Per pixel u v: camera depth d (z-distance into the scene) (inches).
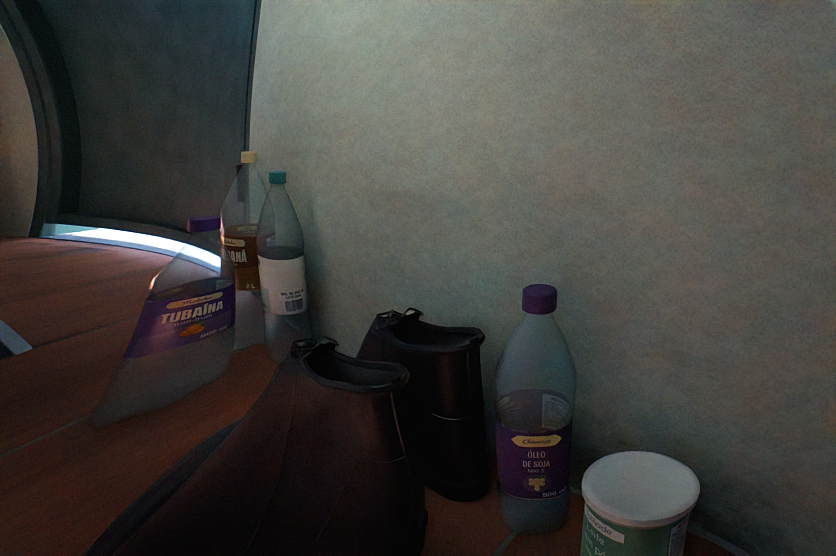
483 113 20.32
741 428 15.28
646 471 14.58
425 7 21.92
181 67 41.39
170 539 14.42
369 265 24.43
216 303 22.30
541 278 19.06
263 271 23.61
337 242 25.90
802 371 14.35
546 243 18.90
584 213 18.03
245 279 25.36
